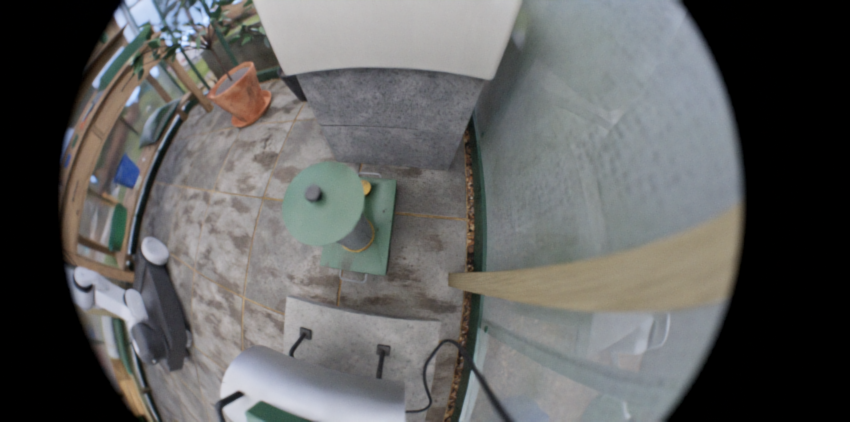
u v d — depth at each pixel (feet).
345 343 1.248
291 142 2.595
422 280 1.954
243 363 0.589
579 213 0.948
